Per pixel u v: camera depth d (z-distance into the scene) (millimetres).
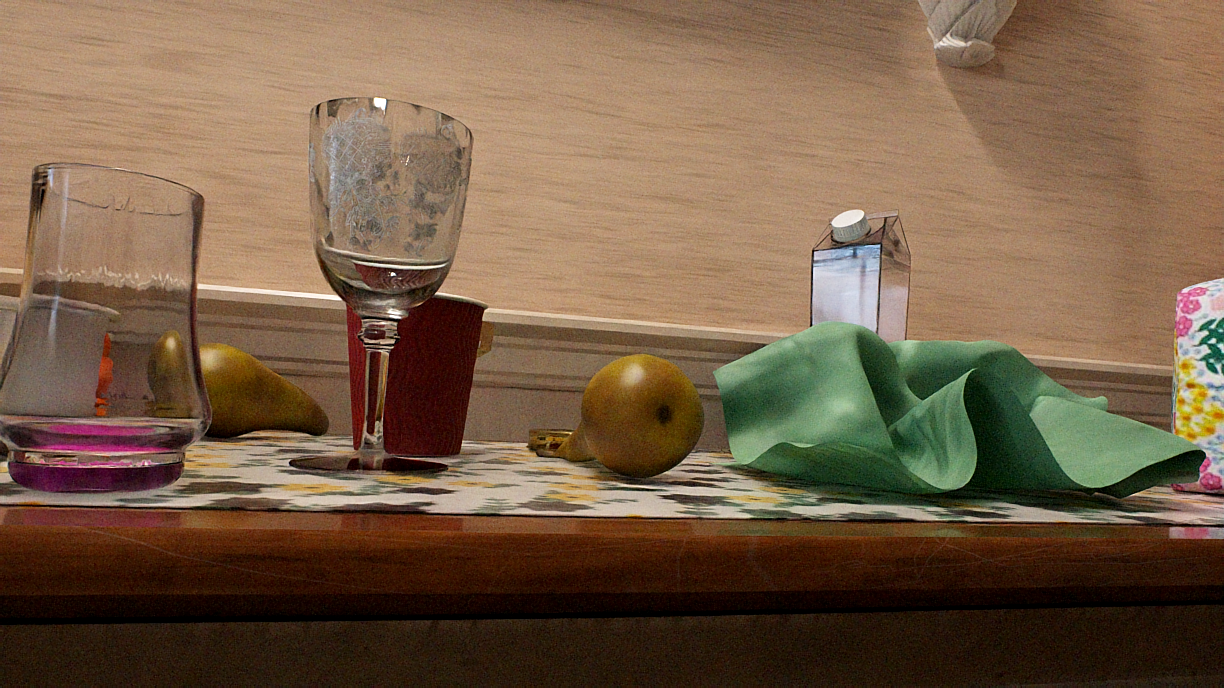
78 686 207
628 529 230
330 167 333
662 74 764
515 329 694
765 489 366
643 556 218
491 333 522
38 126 623
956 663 279
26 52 622
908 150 835
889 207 827
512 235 722
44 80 625
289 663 216
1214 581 272
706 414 767
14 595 178
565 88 738
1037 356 839
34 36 623
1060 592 258
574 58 741
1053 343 879
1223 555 274
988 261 859
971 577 246
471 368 468
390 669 226
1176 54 938
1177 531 294
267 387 502
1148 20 927
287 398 520
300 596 195
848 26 820
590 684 245
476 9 718
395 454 439
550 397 727
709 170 774
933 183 843
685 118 769
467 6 716
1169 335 924
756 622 245
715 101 778
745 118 786
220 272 656
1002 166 867
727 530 238
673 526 241
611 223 747
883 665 271
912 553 241
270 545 194
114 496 229
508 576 208
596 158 744
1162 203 926
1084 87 900
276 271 667
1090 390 874
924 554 242
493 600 210
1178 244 931
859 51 823
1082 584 257
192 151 652
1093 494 437
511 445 611
